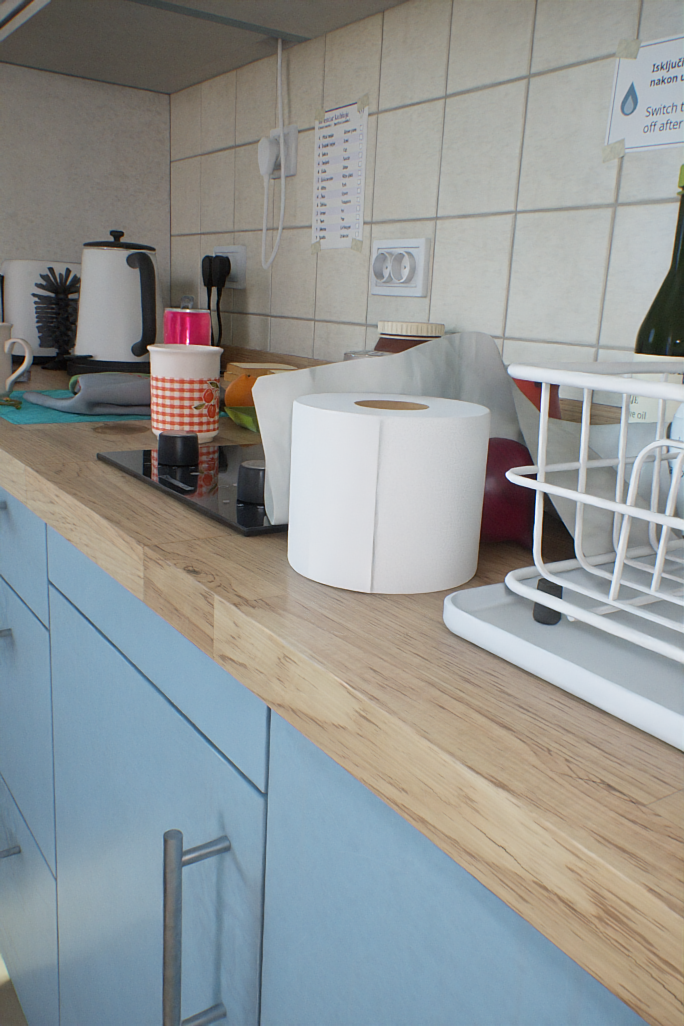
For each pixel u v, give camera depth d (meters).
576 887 0.260
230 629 0.441
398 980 0.417
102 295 1.416
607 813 0.275
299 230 1.494
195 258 1.840
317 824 0.467
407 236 1.257
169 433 0.748
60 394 1.223
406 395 0.547
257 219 1.609
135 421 1.022
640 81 0.919
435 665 0.379
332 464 0.459
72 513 0.648
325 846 0.462
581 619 0.373
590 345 1.007
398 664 0.378
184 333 0.975
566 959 0.323
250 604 0.442
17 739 1.056
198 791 0.601
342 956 0.458
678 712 0.340
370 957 0.436
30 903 1.077
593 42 0.964
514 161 1.074
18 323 1.619
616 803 0.281
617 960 0.250
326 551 0.471
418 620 0.431
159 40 1.459
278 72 1.454
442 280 1.203
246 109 1.602
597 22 0.958
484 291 1.138
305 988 0.496
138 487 0.687
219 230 1.738
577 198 1.000
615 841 0.261
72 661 0.829
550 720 0.334
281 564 0.510
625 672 0.375
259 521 0.580
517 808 0.278
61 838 0.924
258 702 0.512
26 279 1.603
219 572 0.489
